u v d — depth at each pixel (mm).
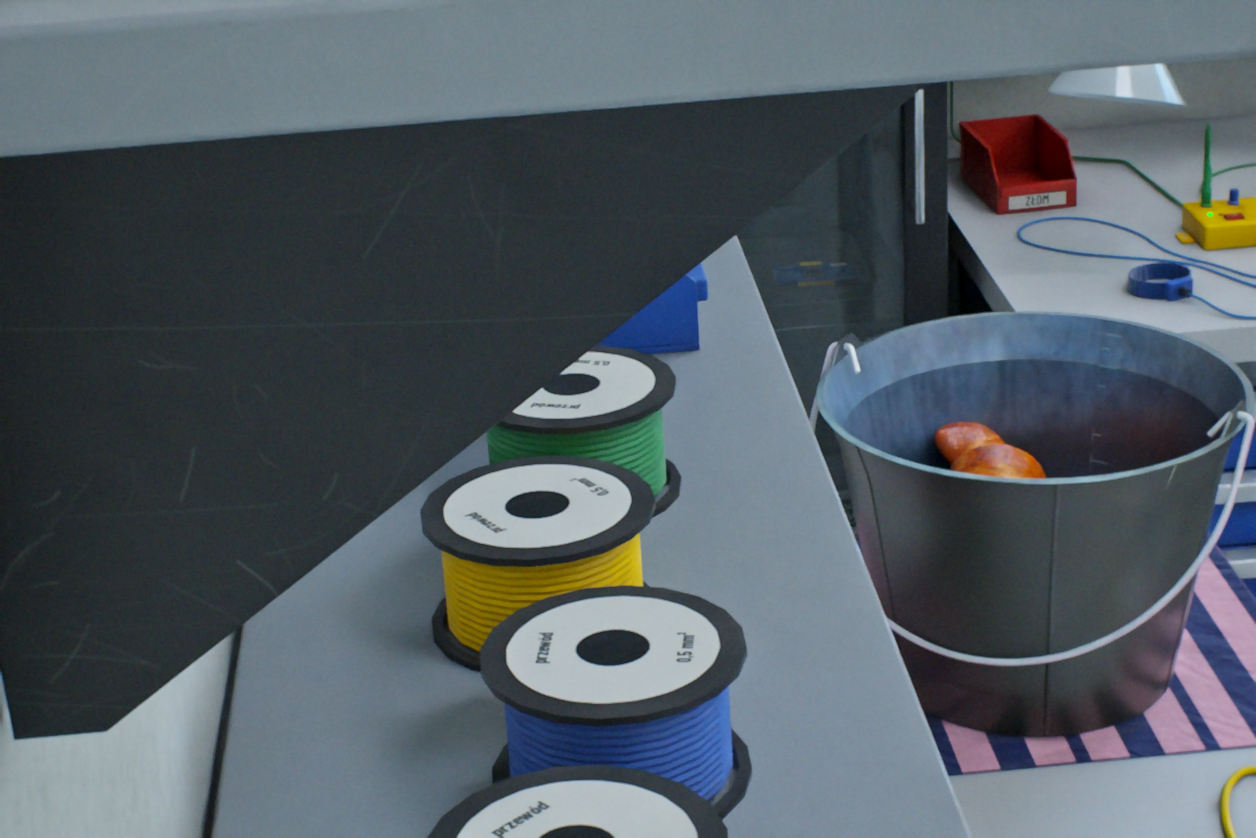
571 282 456
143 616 478
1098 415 1850
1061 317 1850
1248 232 2640
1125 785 1647
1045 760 1680
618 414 941
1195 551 1683
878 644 854
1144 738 1700
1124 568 1631
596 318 460
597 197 450
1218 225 2635
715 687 735
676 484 985
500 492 878
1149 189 2862
